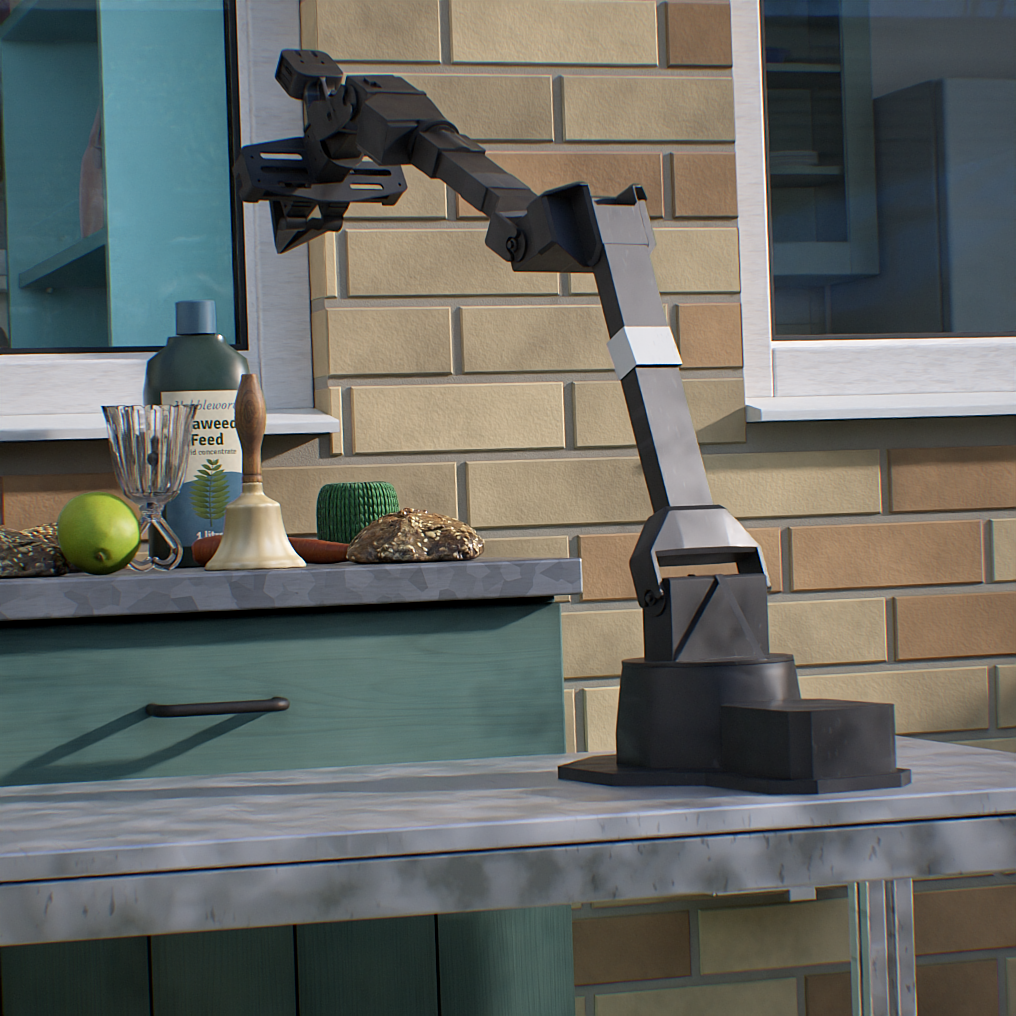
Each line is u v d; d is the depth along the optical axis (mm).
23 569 2415
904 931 2398
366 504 2698
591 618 2934
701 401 2974
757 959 2985
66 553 2419
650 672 2098
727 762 2038
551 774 2174
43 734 2313
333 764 2386
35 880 1782
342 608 2840
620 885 1872
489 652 2428
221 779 2235
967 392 3123
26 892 1770
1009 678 3077
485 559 2522
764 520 2998
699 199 2976
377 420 2869
